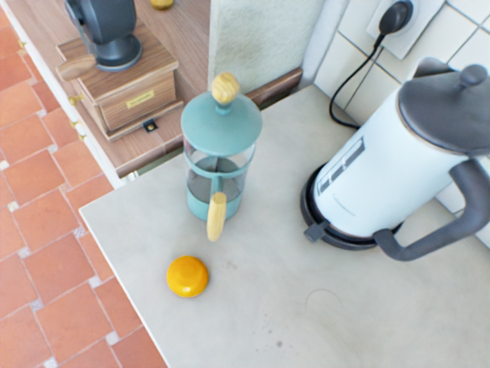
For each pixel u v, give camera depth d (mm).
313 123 537
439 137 254
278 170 503
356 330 412
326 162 477
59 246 1423
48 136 1648
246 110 302
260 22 435
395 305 424
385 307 423
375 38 424
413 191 312
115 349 1260
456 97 261
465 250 452
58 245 1425
